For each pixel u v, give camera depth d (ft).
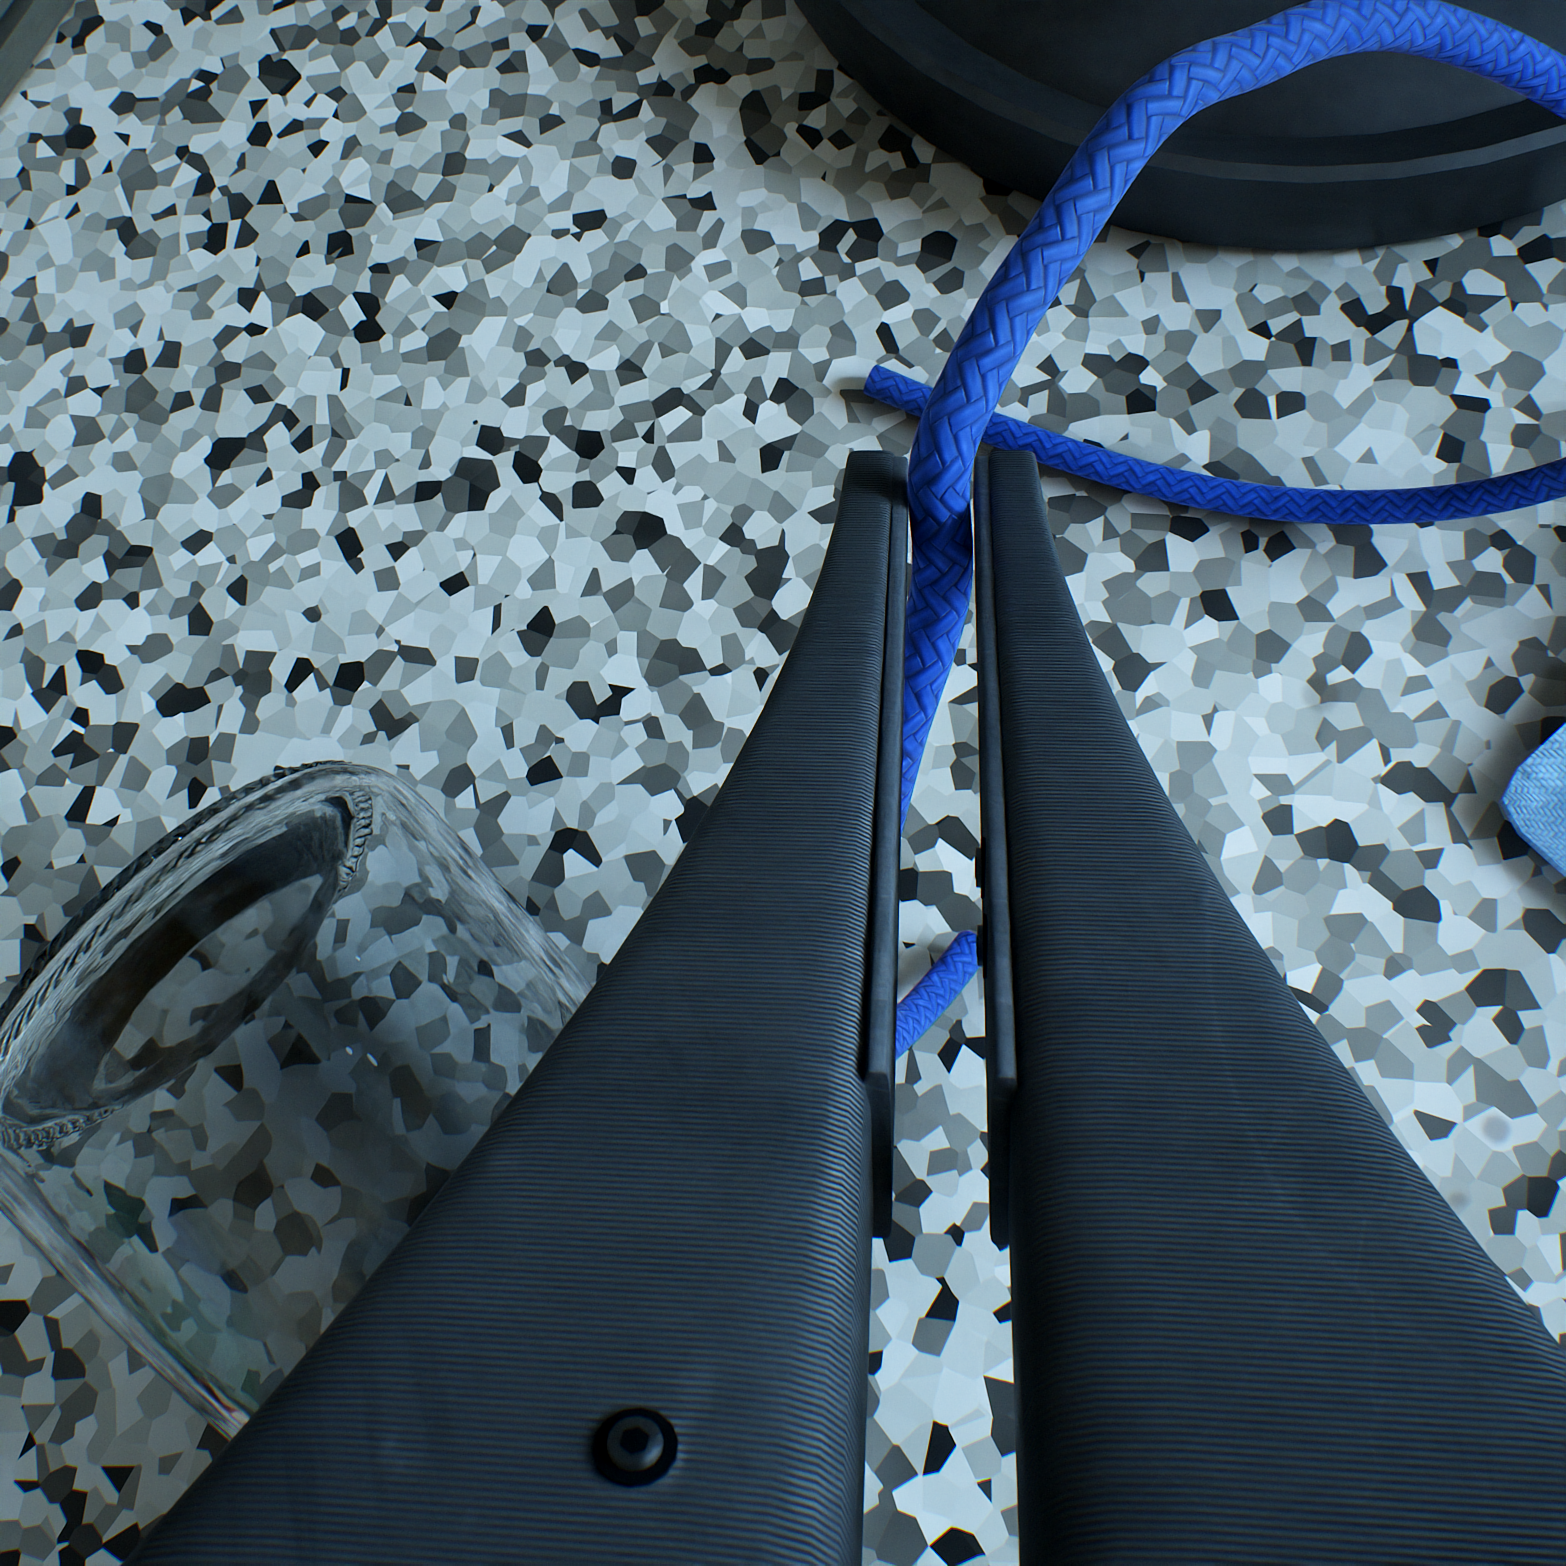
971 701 0.937
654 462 1.010
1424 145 0.930
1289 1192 0.307
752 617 0.971
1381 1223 0.300
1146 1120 0.321
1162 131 0.501
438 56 1.125
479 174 1.092
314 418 1.053
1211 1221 0.303
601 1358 0.289
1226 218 0.969
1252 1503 0.262
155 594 1.030
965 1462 0.820
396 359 1.058
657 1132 0.326
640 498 1.004
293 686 0.998
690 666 0.967
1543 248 0.973
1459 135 0.933
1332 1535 0.258
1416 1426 0.271
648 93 1.093
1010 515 0.496
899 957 0.900
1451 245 0.981
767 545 0.984
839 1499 0.274
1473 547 0.924
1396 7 0.548
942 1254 0.851
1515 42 0.586
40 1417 0.889
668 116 1.085
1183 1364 0.281
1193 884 0.371
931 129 1.029
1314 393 0.965
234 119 1.133
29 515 1.060
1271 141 0.956
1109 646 0.936
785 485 0.994
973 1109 0.871
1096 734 0.413
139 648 1.020
